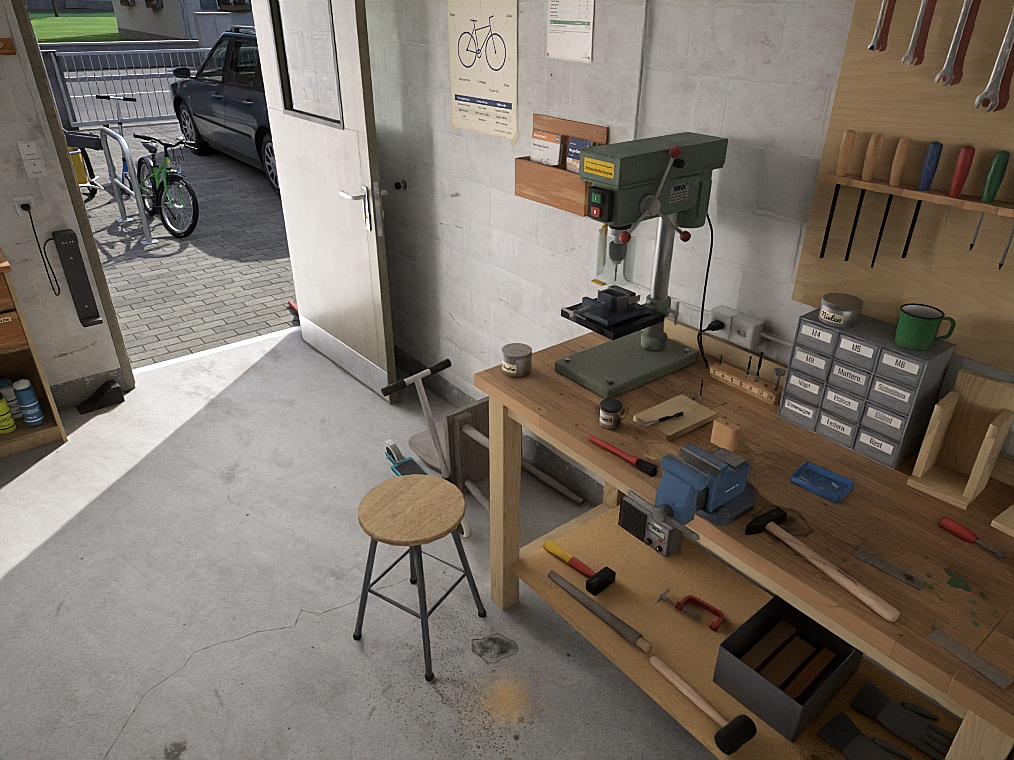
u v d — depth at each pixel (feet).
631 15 6.679
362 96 9.437
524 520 9.208
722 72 6.119
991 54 4.534
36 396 10.521
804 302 6.051
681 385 6.472
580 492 9.598
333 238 11.409
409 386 12.328
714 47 6.110
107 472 10.073
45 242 10.442
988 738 3.777
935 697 4.004
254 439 10.834
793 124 5.762
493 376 6.598
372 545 6.958
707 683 6.327
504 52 8.194
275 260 18.069
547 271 8.761
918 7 4.770
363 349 11.837
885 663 4.195
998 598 4.217
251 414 11.474
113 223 20.785
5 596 8.020
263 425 11.185
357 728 6.600
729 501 4.909
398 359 12.837
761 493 5.076
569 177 7.550
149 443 10.722
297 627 7.638
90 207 22.271
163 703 6.826
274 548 8.717
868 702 6.105
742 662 5.976
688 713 6.063
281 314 15.047
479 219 9.571
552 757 6.364
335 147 10.429
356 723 6.645
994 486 5.175
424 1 9.118
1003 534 4.716
